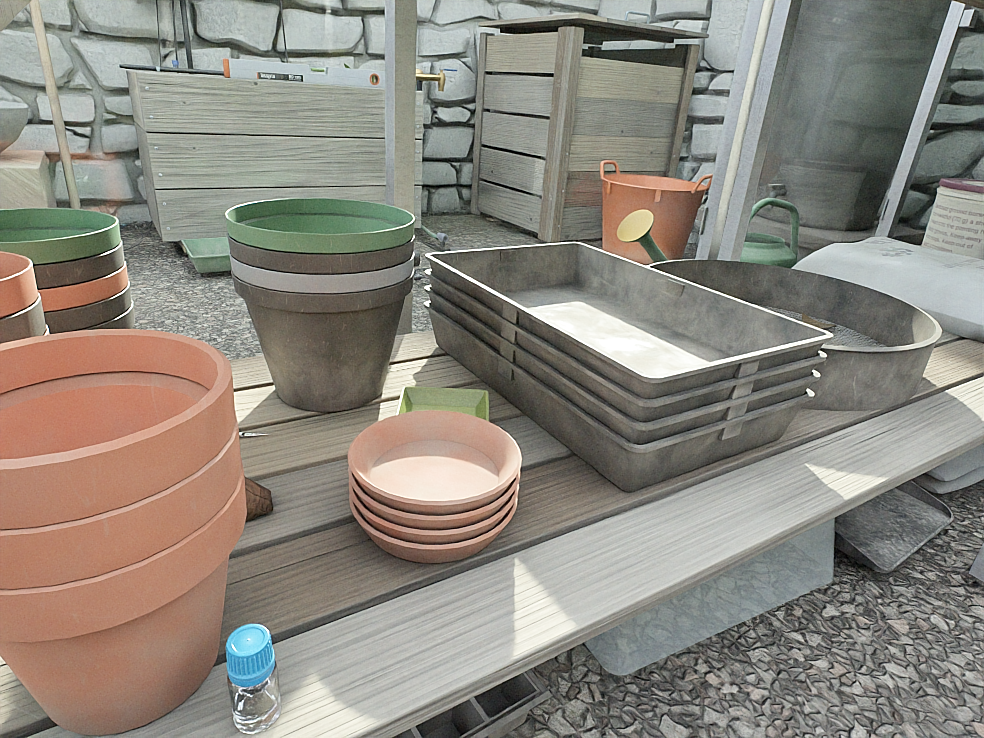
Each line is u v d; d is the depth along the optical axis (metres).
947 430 0.653
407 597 0.390
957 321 0.942
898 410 0.690
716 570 0.444
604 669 0.693
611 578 0.418
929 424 0.663
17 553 0.221
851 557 0.898
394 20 0.690
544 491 0.504
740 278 0.989
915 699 0.685
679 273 0.969
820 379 0.663
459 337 0.695
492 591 0.400
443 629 0.369
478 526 0.403
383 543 0.410
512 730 0.620
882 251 1.080
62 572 0.229
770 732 0.637
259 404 0.605
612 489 0.513
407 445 0.479
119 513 0.231
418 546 0.398
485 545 0.426
